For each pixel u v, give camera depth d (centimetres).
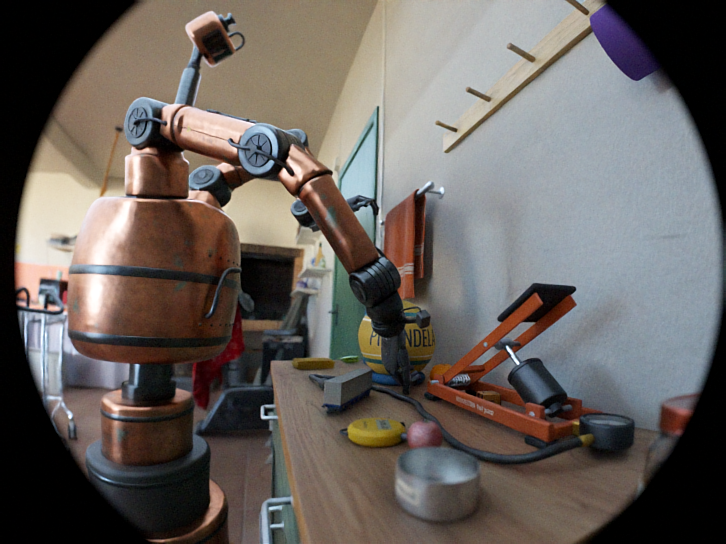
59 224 387.7
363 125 181.8
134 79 233.6
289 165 51.2
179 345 60.5
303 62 228.6
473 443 34.2
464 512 19.8
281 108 284.8
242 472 175.5
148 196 60.2
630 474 23.0
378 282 49.6
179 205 62.6
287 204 442.9
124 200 58.0
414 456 25.8
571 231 49.2
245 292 457.7
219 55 88.0
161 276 58.7
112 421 58.1
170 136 57.8
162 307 58.5
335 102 276.3
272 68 234.1
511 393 48.8
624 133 40.5
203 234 66.1
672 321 33.3
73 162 329.1
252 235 412.6
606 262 42.9
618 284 40.9
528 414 35.8
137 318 56.3
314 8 181.6
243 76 241.7
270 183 443.8
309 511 20.6
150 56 210.8
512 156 63.6
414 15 119.5
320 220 51.7
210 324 66.5
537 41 56.8
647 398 34.9
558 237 51.6
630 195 39.8
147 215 58.7
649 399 34.6
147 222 58.7
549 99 54.3
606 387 40.7
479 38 76.1
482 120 72.7
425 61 107.0
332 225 50.2
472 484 20.5
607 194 43.2
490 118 71.1
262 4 176.8
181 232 62.4
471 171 77.2
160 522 53.8
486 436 36.3
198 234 65.1
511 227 62.7
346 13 185.6
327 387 45.5
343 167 219.1
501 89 65.3
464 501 19.9
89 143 326.2
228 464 184.0
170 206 61.1
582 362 45.0
